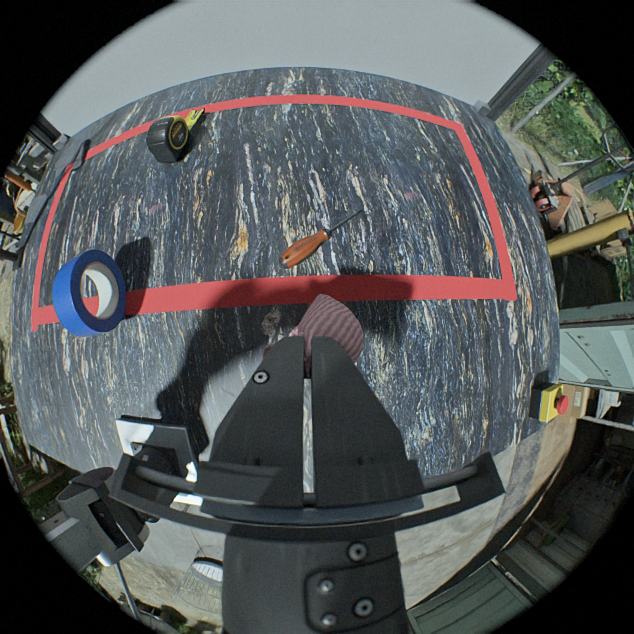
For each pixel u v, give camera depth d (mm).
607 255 1445
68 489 85
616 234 265
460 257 332
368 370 302
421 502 56
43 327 229
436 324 319
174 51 185
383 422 82
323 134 319
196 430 269
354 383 98
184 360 274
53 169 232
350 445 74
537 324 352
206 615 739
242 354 284
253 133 304
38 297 228
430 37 201
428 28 175
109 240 264
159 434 249
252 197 298
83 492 91
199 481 51
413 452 303
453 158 351
